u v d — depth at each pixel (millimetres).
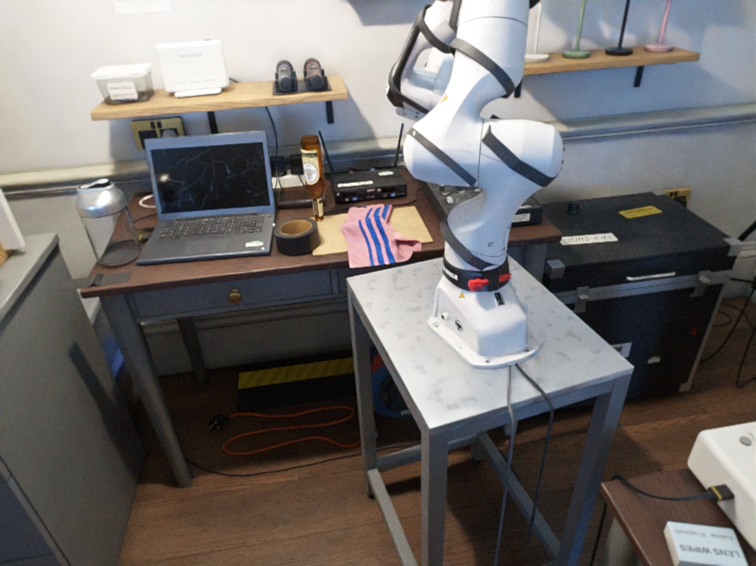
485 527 1504
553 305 1082
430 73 1275
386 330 1037
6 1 1401
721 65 1813
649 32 1715
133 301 1289
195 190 1451
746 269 2294
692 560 757
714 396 1880
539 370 925
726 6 1710
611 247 1569
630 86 1801
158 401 1451
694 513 844
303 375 2001
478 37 816
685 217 1707
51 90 1528
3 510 1066
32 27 1440
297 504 1591
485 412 852
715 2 1698
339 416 1876
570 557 1227
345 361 2057
